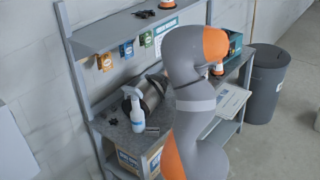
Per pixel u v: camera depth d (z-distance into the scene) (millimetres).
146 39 1476
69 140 1452
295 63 3522
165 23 1738
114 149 1802
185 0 1484
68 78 1305
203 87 869
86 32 1195
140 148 1285
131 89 1233
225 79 1733
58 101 1304
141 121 1326
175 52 858
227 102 2104
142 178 1393
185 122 878
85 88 1352
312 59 3589
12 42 1019
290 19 4363
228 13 2417
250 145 2419
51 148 1369
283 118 2676
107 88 1545
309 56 3659
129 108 1392
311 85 3102
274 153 2321
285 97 2948
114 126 1418
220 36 843
